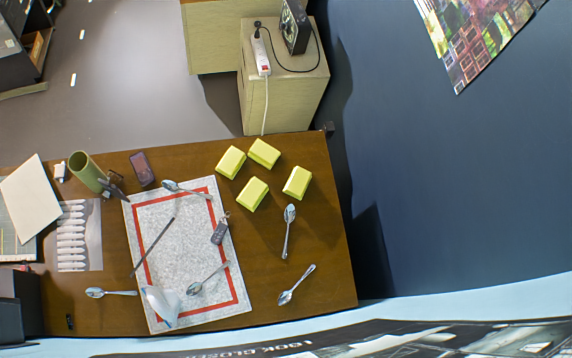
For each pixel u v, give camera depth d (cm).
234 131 212.2
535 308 34.6
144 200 117.0
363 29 127.9
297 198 124.2
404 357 34.0
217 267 112.9
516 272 63.2
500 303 47.6
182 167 123.4
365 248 151.3
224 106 217.1
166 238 113.8
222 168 120.9
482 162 74.1
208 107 215.4
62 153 192.1
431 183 97.3
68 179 115.5
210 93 219.0
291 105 183.4
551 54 48.4
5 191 106.0
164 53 225.5
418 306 79.2
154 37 229.3
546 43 49.0
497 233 70.0
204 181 122.3
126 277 107.5
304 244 119.9
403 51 102.7
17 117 195.0
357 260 161.9
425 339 40.0
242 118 207.7
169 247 112.9
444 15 78.5
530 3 50.0
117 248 110.3
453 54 78.5
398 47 105.3
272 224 120.8
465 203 81.9
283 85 164.2
